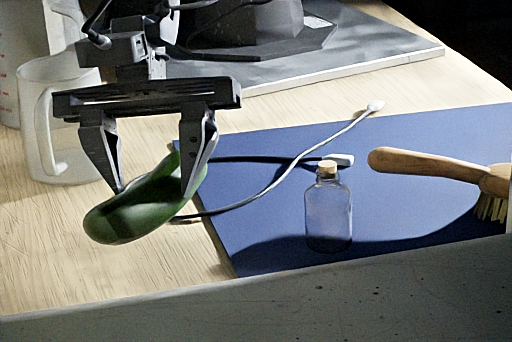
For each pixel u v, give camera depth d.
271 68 1.468
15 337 0.491
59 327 0.497
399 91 1.423
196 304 0.511
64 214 1.163
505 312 0.495
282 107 1.390
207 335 0.488
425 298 0.508
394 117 1.345
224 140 1.303
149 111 1.031
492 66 3.643
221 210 1.146
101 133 0.999
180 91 1.029
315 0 1.716
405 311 0.500
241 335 0.488
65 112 1.017
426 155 1.116
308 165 1.239
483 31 3.945
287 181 1.206
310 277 0.528
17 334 0.493
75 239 1.116
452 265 0.533
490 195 1.097
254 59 1.490
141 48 0.946
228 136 1.313
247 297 0.515
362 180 1.203
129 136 1.329
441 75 1.467
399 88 1.432
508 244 0.548
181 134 0.987
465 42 3.833
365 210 1.143
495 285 0.516
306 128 1.325
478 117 1.338
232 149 1.281
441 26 3.732
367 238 1.093
